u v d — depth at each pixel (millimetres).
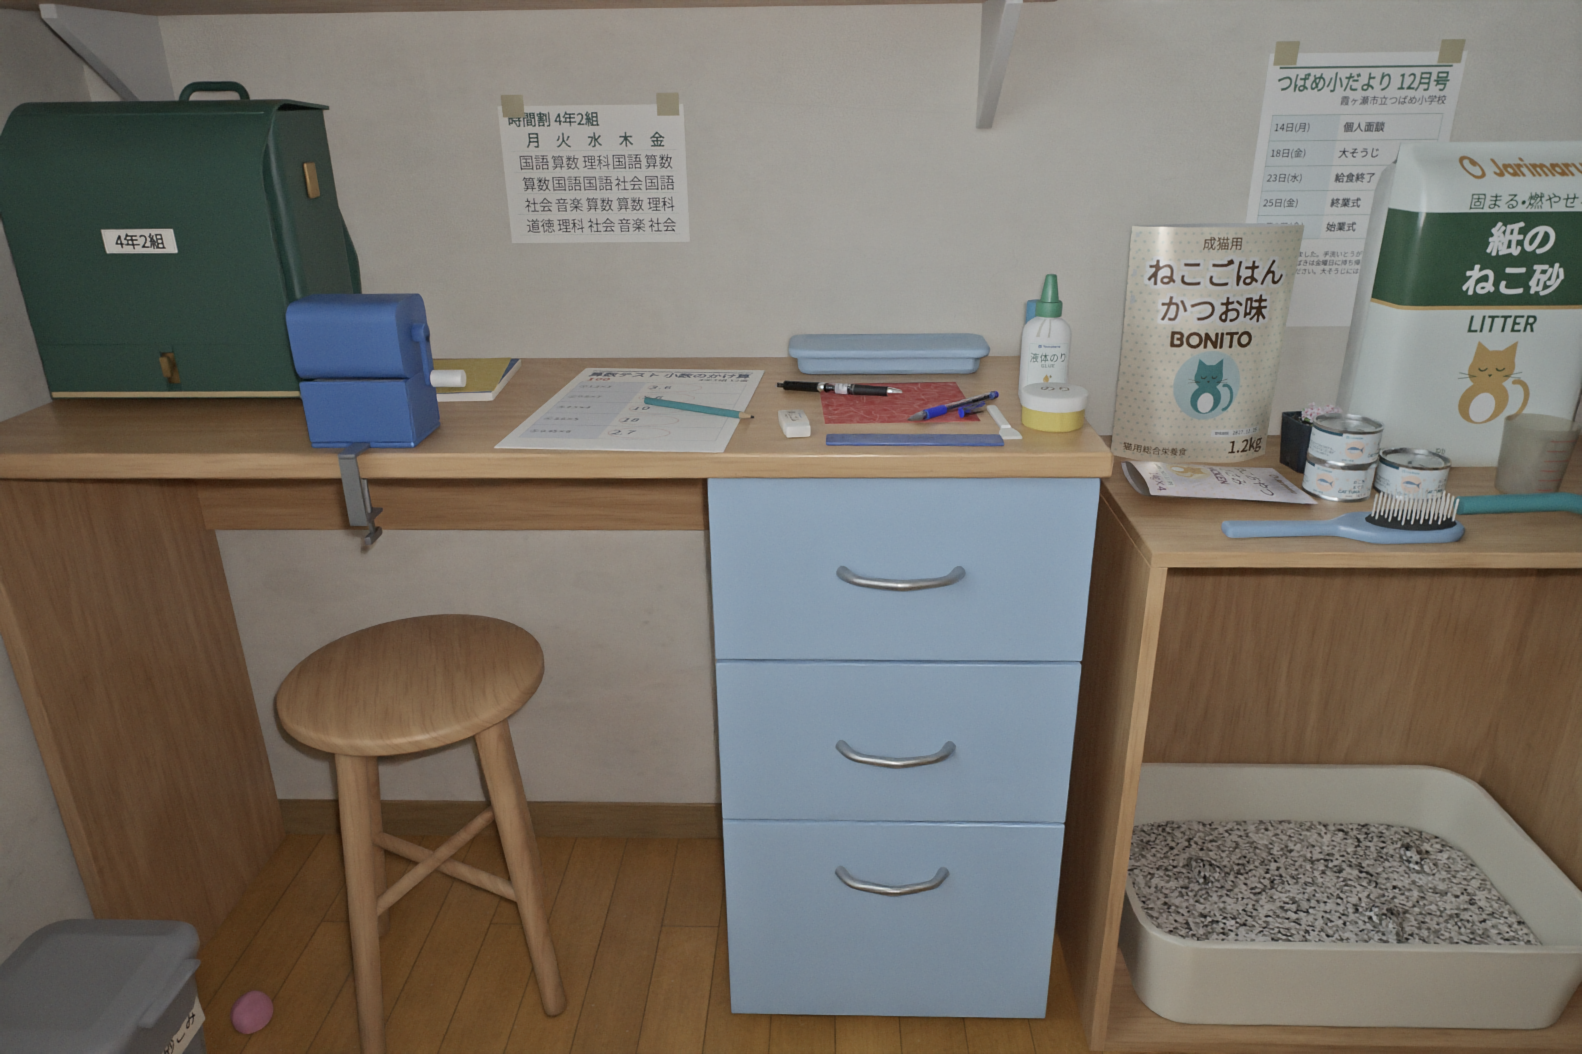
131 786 1222
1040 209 1215
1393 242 1117
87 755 1150
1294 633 1389
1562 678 1300
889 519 973
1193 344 1152
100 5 1033
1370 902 1313
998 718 1049
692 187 1218
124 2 1005
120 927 1073
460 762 1526
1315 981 1175
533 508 1343
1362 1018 1200
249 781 1472
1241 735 1450
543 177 1217
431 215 1239
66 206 1008
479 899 1443
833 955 1169
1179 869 1372
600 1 1058
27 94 1106
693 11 1149
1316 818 1470
